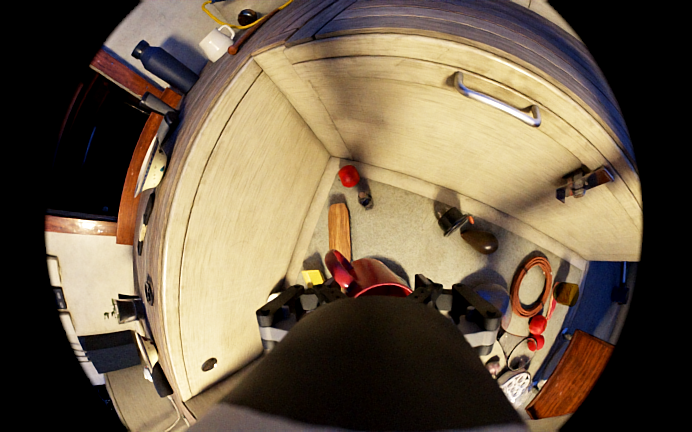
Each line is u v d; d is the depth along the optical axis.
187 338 0.217
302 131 0.391
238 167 0.269
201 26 0.235
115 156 1.504
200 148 0.186
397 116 0.253
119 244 0.299
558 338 0.194
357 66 0.158
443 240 0.425
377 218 0.491
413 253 0.447
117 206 1.581
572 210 0.147
